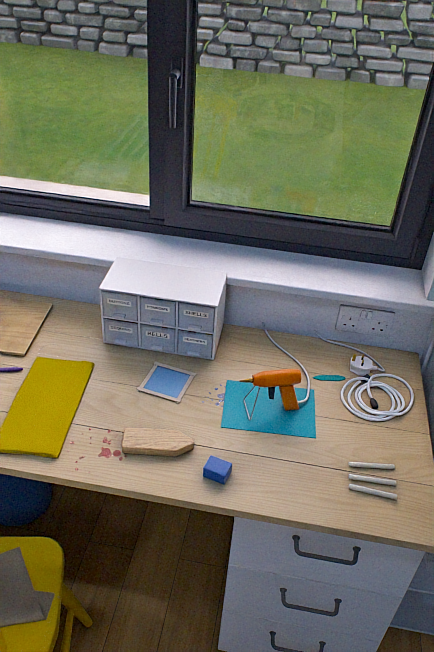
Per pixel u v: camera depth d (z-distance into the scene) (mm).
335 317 1660
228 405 1459
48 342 1605
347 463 1343
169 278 1554
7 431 1346
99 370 1532
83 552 1941
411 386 1548
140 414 1423
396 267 1689
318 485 1292
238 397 1482
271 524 1276
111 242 1710
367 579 1339
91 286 1741
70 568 1897
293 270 1648
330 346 1655
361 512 1245
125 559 1931
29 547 1453
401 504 1266
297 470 1320
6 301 1713
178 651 1721
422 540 1202
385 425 1438
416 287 1616
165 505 2095
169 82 1420
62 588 1533
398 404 1486
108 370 1533
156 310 1512
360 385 1541
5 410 1410
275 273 1632
